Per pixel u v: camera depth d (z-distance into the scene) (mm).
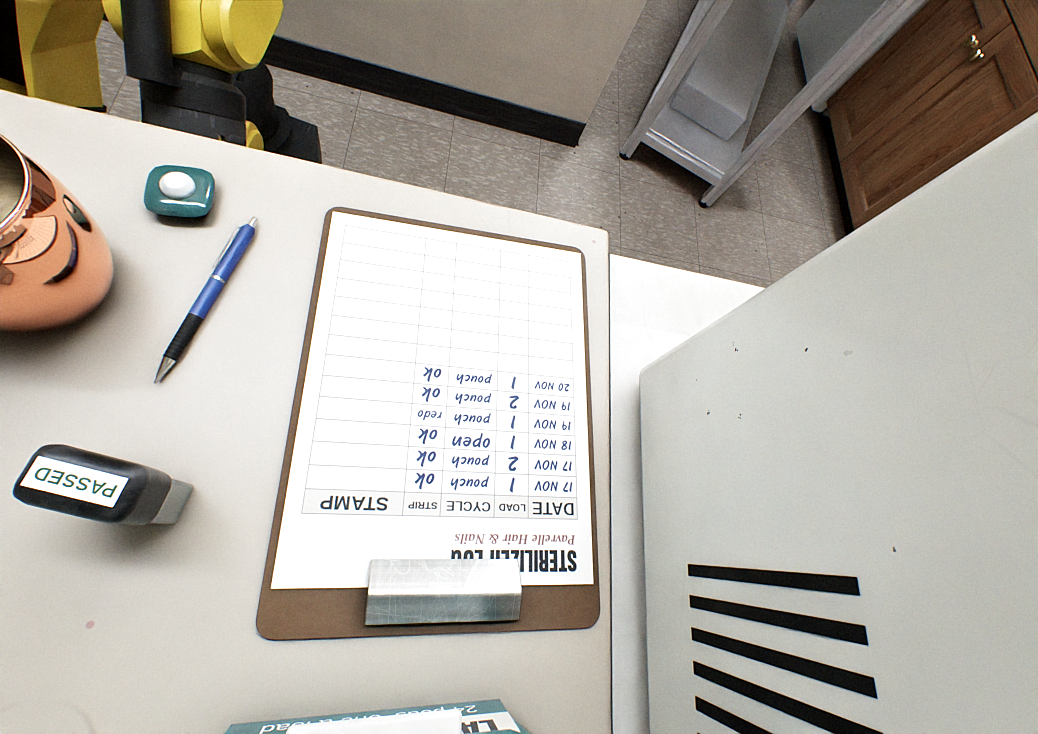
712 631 279
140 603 285
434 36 1398
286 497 318
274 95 1471
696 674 286
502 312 405
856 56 1239
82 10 602
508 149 1651
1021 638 148
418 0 1308
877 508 197
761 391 269
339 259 381
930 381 184
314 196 399
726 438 292
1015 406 158
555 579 347
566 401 394
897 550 187
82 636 273
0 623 266
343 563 314
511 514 353
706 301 490
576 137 1703
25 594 272
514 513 354
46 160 351
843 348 223
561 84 1518
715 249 1762
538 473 369
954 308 180
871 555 196
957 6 1591
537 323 410
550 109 1606
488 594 319
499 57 1446
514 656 329
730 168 1645
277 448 331
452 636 323
